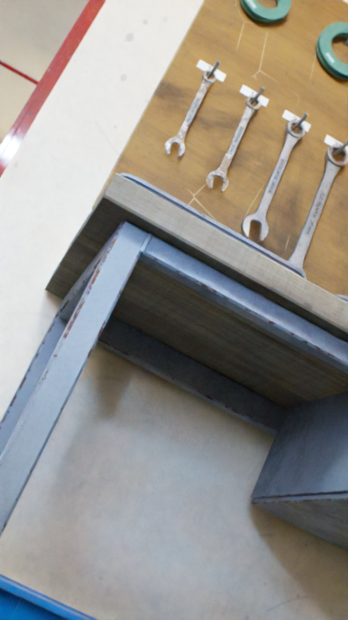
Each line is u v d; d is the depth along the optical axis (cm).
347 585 157.0
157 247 111.8
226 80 172.5
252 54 175.8
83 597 143.4
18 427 101.7
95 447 149.9
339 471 121.2
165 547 149.3
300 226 169.4
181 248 112.6
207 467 154.8
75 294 131.0
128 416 152.9
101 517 147.4
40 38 469.7
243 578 151.8
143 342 149.4
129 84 168.3
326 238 170.5
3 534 142.1
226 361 145.3
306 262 168.0
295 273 113.9
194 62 171.4
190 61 171.2
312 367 130.7
